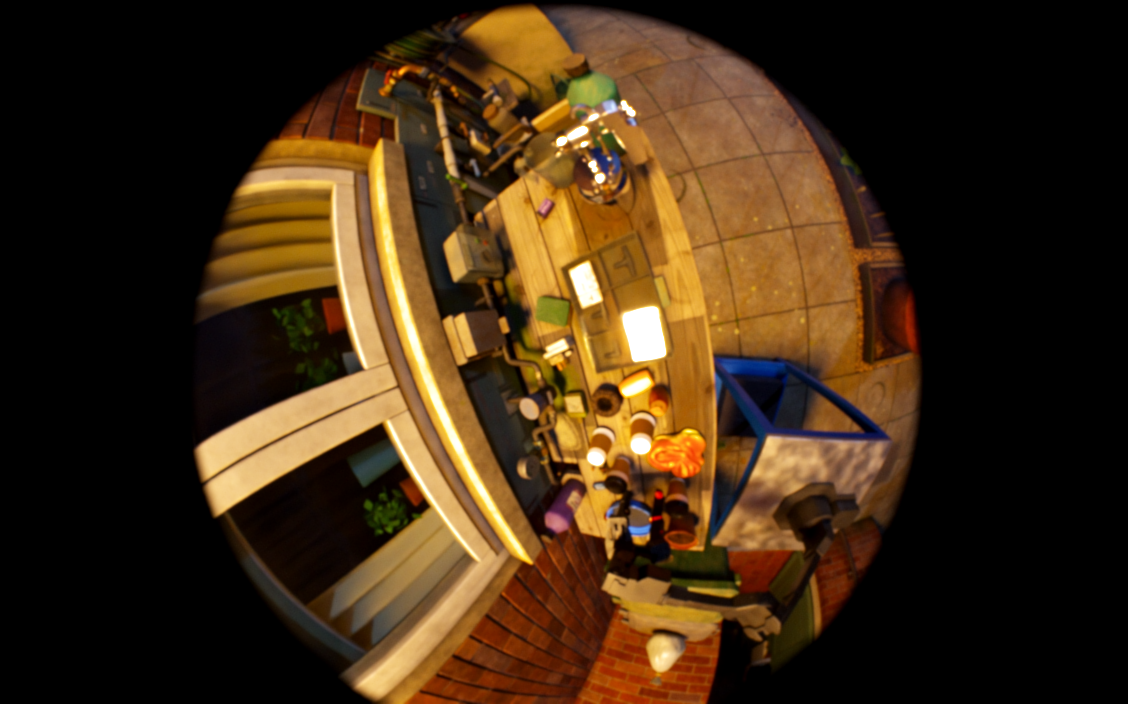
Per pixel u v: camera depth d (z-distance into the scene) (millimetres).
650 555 316
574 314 502
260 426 149
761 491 369
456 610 355
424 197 391
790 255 632
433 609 313
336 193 243
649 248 368
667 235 341
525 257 510
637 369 471
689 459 426
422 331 371
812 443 277
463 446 417
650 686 470
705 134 585
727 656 1145
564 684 481
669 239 343
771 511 362
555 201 418
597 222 396
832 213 379
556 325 501
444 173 439
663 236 346
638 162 229
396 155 290
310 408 232
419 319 367
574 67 118
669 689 398
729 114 446
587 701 464
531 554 518
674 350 415
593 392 551
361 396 317
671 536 494
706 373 394
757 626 128
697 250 889
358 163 272
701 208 791
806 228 521
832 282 527
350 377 303
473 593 414
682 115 582
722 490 1222
